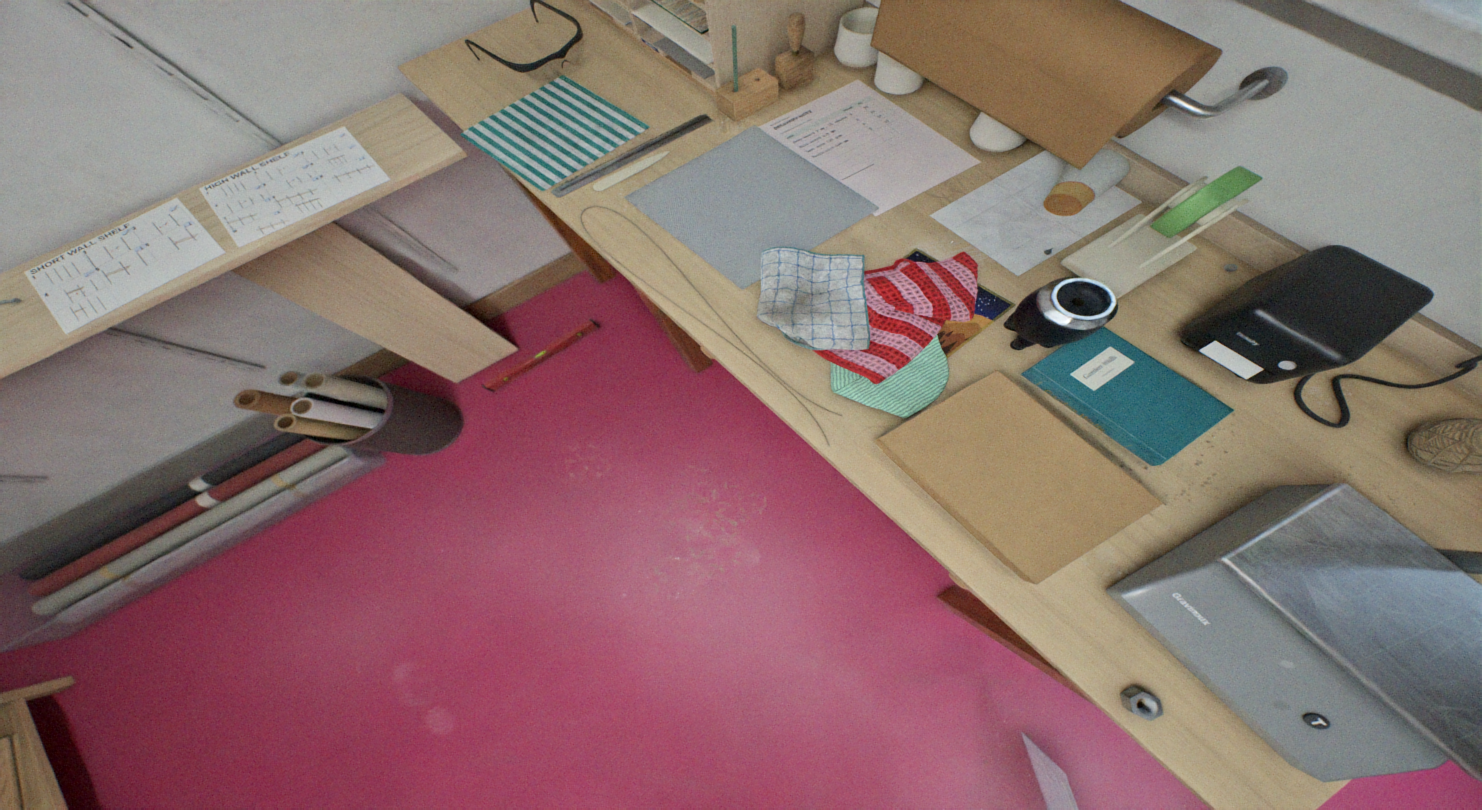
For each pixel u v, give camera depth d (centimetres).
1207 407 61.6
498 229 144.1
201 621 147.7
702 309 72.8
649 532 148.8
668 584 143.7
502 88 90.0
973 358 67.9
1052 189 72.3
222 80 83.5
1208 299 68.8
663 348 168.6
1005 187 76.8
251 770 134.2
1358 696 46.1
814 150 81.3
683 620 140.3
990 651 133.5
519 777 130.2
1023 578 55.8
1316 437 62.0
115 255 88.3
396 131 94.4
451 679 138.7
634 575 145.1
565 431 160.8
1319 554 48.4
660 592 143.1
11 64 70.0
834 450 64.9
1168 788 121.7
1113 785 122.5
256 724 137.8
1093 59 54.9
